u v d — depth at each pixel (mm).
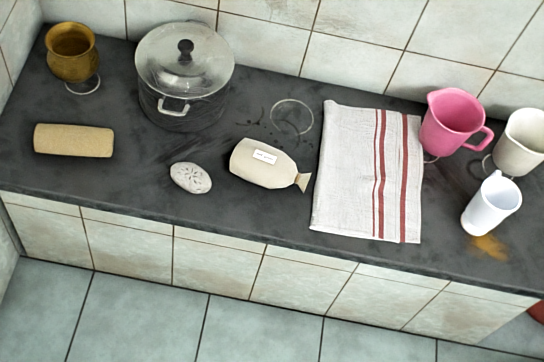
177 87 1263
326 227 1300
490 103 1473
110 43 1467
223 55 1319
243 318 1650
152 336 1596
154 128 1368
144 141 1348
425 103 1508
